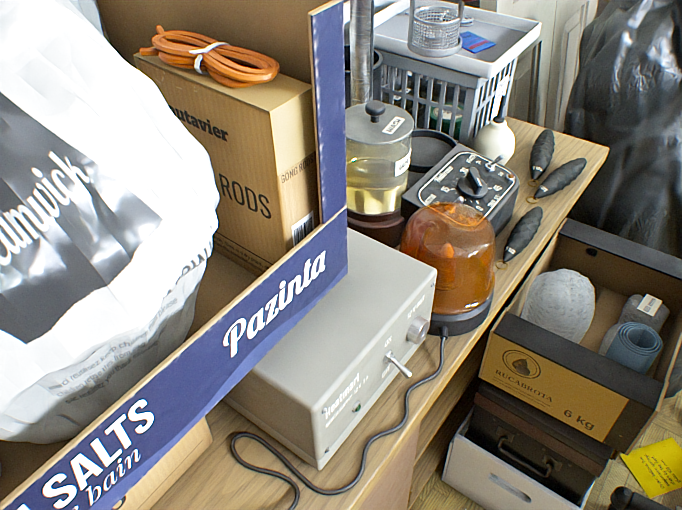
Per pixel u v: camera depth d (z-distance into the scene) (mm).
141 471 405
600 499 1209
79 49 302
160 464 494
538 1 1124
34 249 286
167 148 337
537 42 1184
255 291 433
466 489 1198
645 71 936
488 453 1076
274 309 468
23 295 282
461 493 1224
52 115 296
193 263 364
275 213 461
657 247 1080
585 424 878
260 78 397
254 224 491
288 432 511
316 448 493
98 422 347
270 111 389
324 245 495
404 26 940
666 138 963
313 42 369
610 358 864
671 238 1062
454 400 1077
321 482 529
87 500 367
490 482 1119
